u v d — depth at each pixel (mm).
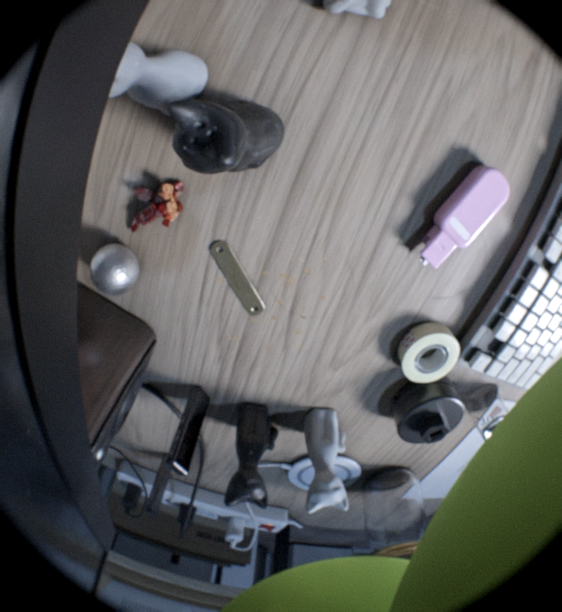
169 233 244
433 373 273
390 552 265
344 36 168
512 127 185
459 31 153
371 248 243
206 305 273
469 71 169
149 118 201
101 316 250
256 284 261
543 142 185
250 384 312
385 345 284
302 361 295
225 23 165
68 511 59
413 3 146
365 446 354
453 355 263
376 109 194
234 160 113
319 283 259
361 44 170
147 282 265
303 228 238
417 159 209
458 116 189
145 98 148
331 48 174
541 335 241
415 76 178
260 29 168
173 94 166
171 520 527
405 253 243
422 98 186
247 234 242
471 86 175
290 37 171
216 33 169
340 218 234
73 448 59
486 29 146
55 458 51
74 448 60
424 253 223
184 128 112
